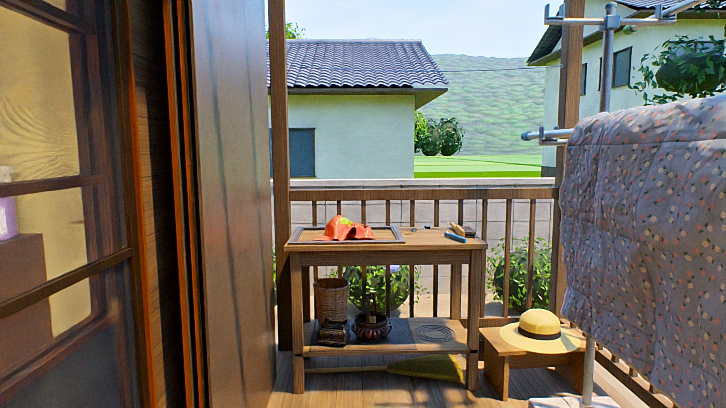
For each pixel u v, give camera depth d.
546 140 1.511
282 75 2.280
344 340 2.046
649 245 0.872
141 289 1.072
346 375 2.189
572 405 1.715
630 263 0.933
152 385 1.113
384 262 1.967
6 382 0.670
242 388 1.497
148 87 1.139
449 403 1.943
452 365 2.222
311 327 2.284
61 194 0.796
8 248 0.677
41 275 0.743
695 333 0.786
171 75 1.084
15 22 0.691
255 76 1.750
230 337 1.356
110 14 0.992
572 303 1.230
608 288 1.046
